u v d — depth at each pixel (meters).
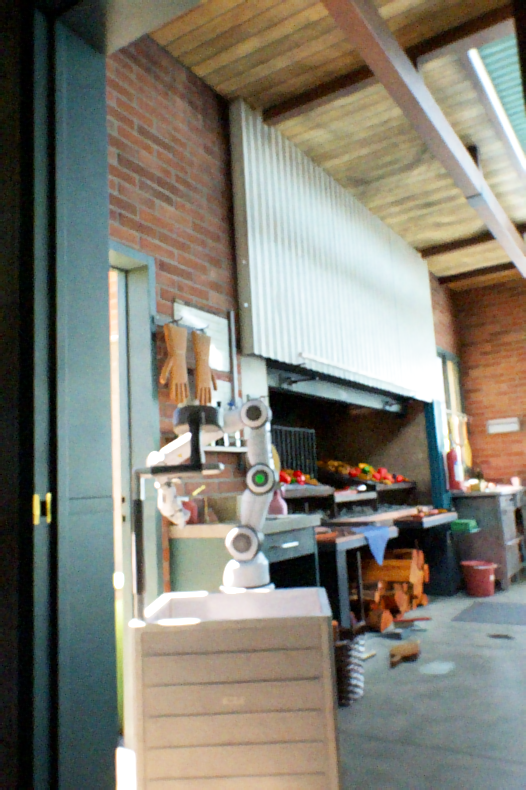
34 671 1.100
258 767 1.676
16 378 1.204
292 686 1.702
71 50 1.367
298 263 3.847
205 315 3.099
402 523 4.814
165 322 2.758
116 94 2.756
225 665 1.718
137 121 2.854
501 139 4.030
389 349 5.019
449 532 5.608
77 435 1.247
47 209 1.255
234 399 3.179
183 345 2.826
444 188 4.732
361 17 2.458
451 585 5.546
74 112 1.351
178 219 3.019
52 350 1.221
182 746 1.692
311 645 1.716
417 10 2.924
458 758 2.338
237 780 1.671
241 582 2.261
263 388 3.482
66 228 1.291
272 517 2.637
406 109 3.084
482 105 3.702
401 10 2.918
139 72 2.907
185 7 1.326
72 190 1.318
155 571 2.592
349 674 2.966
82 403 1.268
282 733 1.686
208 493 2.948
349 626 4.072
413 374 5.467
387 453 5.976
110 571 1.275
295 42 3.089
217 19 2.910
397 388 5.047
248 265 3.359
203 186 3.232
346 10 2.417
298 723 1.688
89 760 1.174
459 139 4.060
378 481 5.194
